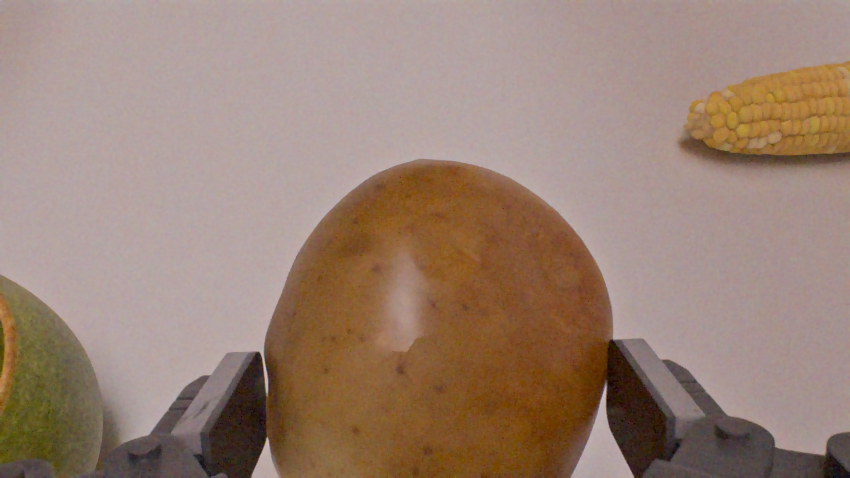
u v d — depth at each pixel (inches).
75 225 10.80
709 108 12.47
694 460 3.90
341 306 4.92
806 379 10.81
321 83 13.29
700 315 11.26
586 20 15.47
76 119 12.03
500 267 5.31
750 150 12.95
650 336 10.91
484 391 4.92
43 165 11.38
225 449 4.80
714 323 11.20
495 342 5.03
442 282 4.96
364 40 14.16
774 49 15.71
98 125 12.01
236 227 11.14
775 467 4.14
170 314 10.12
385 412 4.73
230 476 4.90
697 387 5.17
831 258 12.31
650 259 11.80
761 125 12.41
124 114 12.23
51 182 11.21
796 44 15.92
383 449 4.76
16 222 10.70
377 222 5.25
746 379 10.68
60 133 11.81
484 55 14.35
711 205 12.69
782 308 11.54
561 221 6.15
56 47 12.97
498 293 5.19
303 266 5.41
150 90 12.64
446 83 13.72
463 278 5.05
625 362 5.38
